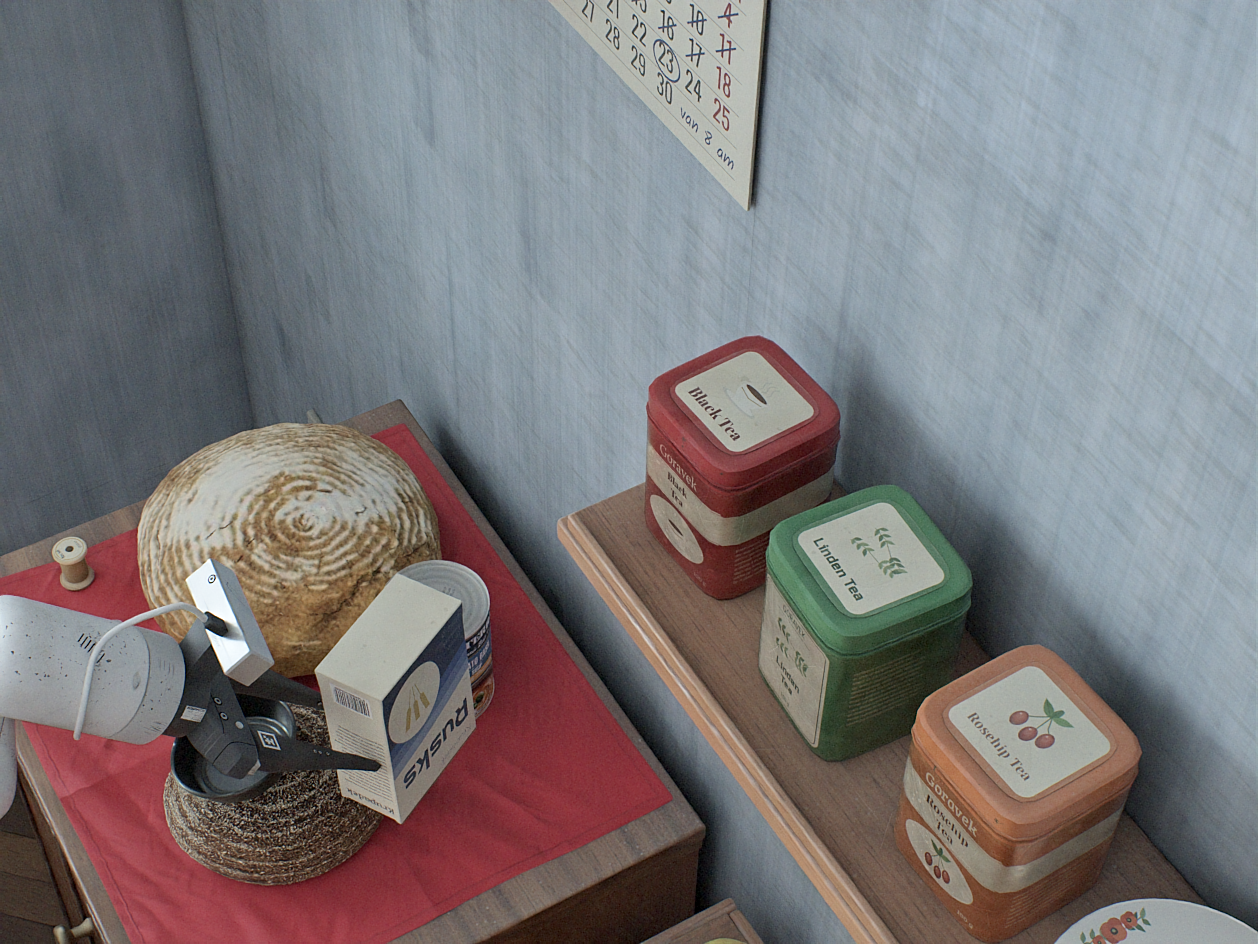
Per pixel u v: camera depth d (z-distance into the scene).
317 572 1.694
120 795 1.676
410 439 1.940
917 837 1.077
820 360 1.245
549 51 1.428
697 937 1.631
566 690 1.749
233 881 1.624
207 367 2.619
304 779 1.602
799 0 1.111
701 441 1.148
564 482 1.734
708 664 1.186
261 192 2.250
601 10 1.317
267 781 1.573
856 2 1.062
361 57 1.785
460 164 1.668
